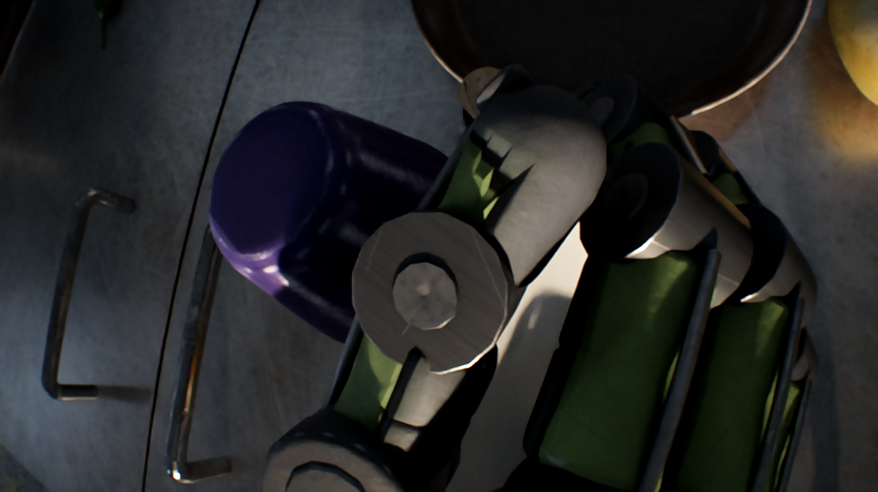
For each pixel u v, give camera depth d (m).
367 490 0.056
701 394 0.063
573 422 0.052
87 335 0.328
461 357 0.054
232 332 0.279
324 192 0.072
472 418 0.149
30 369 0.353
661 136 0.069
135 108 0.361
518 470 0.054
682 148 0.066
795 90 0.200
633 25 0.229
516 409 0.160
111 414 0.304
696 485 0.057
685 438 0.061
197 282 0.236
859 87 0.173
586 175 0.053
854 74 0.172
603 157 0.054
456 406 0.058
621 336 0.054
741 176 0.083
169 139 0.335
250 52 0.324
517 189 0.052
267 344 0.269
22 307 0.373
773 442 0.057
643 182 0.058
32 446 0.336
